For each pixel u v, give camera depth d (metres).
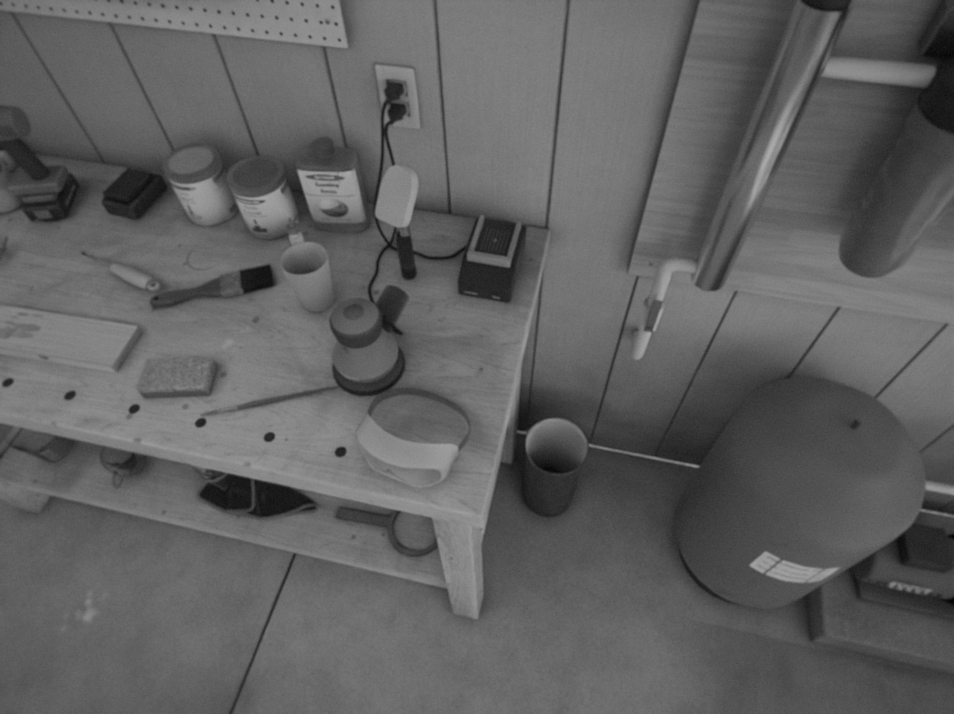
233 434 0.974
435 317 1.107
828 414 1.179
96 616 1.673
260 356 1.062
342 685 1.567
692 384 1.555
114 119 1.271
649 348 1.478
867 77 0.791
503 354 1.057
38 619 1.671
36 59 1.190
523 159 1.122
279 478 0.952
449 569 1.315
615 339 1.480
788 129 0.854
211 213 1.230
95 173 1.358
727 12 0.832
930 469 1.619
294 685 1.569
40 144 1.383
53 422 0.991
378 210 1.024
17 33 1.151
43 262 1.201
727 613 1.655
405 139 1.146
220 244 1.223
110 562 1.758
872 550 1.192
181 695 1.559
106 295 1.149
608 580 1.709
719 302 1.302
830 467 1.125
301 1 0.952
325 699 1.550
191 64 1.119
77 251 1.217
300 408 1.000
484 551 1.761
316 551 1.521
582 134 1.054
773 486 1.179
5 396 1.022
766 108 0.843
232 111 1.185
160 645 1.628
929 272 1.097
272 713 1.533
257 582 1.720
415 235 1.230
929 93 0.775
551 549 1.762
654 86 0.958
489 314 1.109
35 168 1.213
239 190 1.130
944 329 1.222
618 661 1.591
